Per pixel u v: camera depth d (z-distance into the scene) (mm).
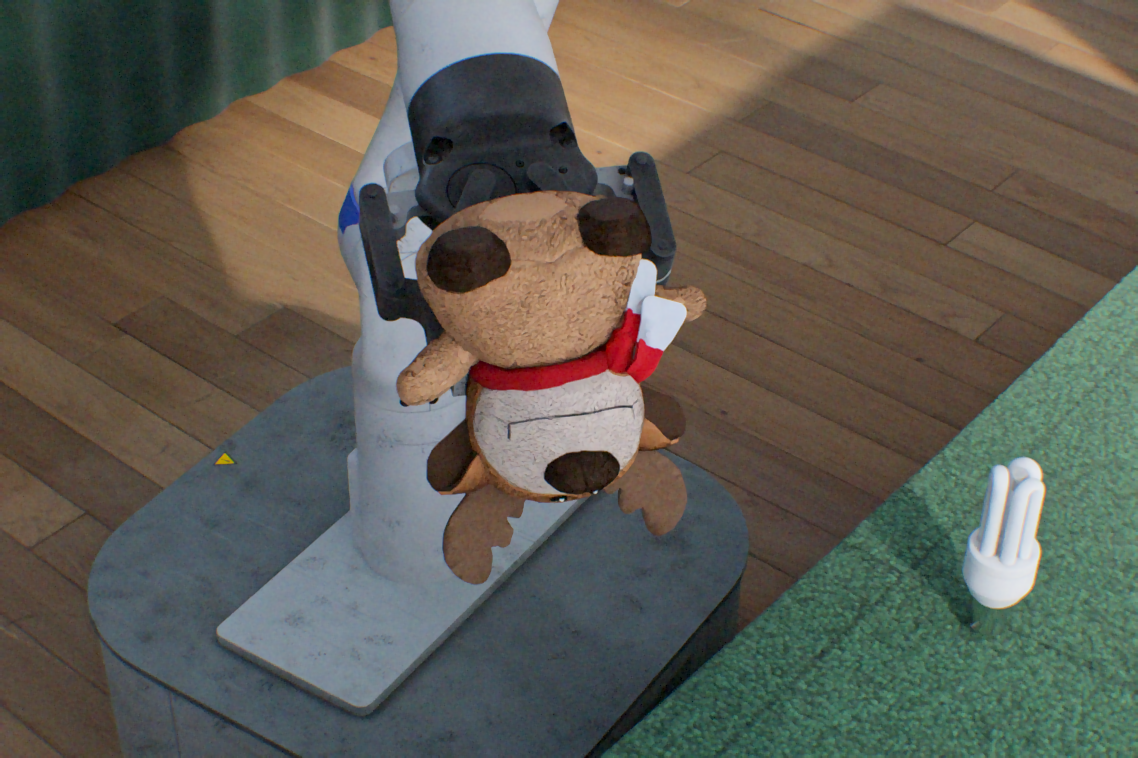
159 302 2446
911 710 1116
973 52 3061
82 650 1949
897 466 2221
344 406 1790
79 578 2036
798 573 2074
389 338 1441
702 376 2349
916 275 2537
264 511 1670
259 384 2315
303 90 2897
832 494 2179
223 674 1513
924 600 1191
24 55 2426
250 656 1523
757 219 2635
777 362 2375
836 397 2322
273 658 1515
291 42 2830
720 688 1128
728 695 1124
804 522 2140
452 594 1580
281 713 1482
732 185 2705
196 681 1505
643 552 1642
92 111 2566
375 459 1524
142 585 1591
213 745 1516
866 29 3109
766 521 2140
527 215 809
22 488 2149
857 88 2945
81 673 1923
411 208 898
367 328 1437
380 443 1511
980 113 2898
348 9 2895
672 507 905
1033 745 1094
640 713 1533
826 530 2131
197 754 1538
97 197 2646
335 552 1616
